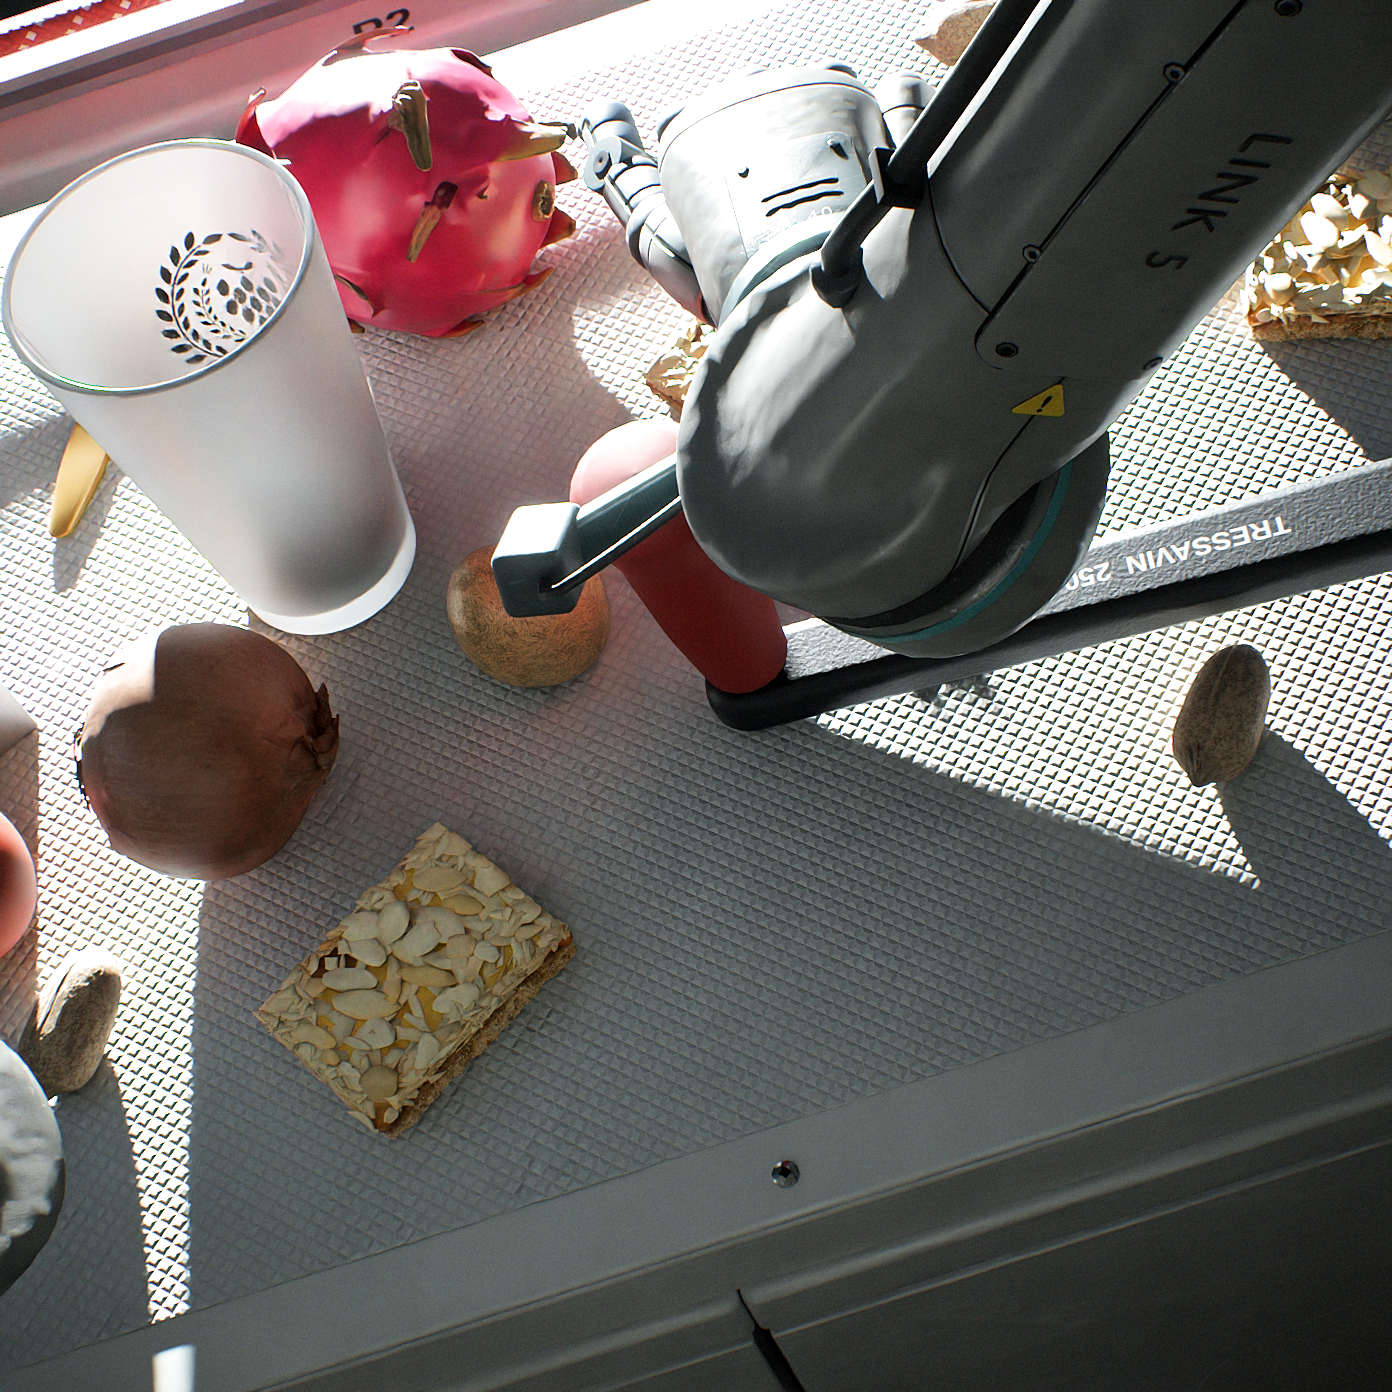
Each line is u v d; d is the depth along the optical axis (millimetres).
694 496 558
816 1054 706
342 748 787
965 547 532
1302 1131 718
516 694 784
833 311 518
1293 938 696
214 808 717
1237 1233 778
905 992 710
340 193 798
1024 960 708
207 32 971
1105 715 742
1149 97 428
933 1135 689
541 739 774
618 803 758
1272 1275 822
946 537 526
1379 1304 880
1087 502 551
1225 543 720
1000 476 523
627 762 764
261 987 750
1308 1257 816
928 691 757
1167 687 742
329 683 800
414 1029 717
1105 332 482
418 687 793
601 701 777
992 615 554
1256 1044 684
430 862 740
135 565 838
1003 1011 702
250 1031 743
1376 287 778
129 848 731
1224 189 445
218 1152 726
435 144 796
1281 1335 881
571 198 883
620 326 850
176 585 831
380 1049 716
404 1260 700
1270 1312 855
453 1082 723
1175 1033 690
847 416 516
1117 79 429
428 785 774
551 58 920
